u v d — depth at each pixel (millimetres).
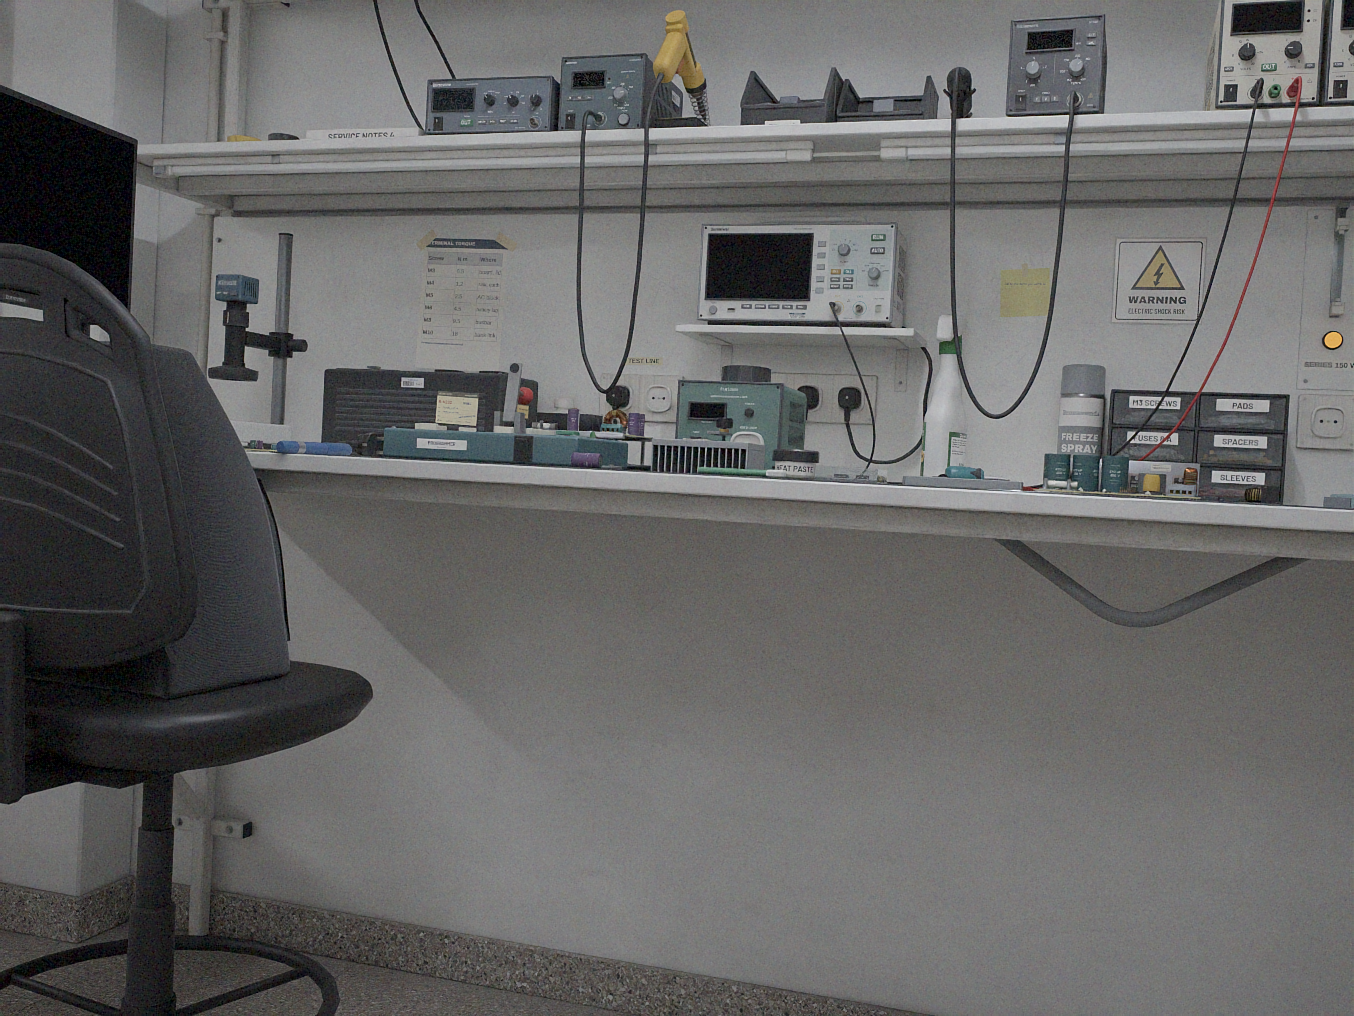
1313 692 2019
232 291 2237
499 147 2059
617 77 2016
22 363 1354
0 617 1365
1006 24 2153
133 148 2096
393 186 2266
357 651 2532
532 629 2419
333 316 2469
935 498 1403
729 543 2303
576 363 2319
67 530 1355
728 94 2298
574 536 2392
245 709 1463
